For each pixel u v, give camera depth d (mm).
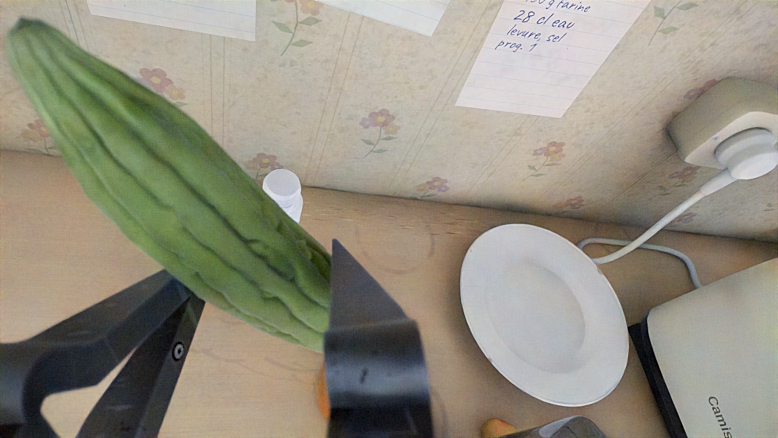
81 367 99
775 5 314
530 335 434
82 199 377
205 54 315
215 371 339
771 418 343
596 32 318
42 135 371
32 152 387
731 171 375
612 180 489
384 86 352
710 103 377
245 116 369
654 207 546
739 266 602
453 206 501
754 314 361
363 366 83
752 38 338
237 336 357
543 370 412
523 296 456
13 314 319
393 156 427
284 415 338
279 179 285
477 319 413
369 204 467
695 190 519
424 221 477
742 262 609
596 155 448
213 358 343
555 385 403
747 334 364
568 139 424
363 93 357
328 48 318
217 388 334
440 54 330
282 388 347
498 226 478
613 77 361
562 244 495
